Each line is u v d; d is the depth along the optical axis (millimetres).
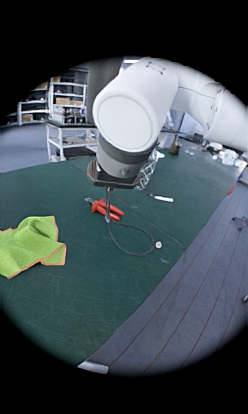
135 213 603
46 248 390
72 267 370
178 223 609
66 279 342
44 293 304
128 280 374
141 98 94
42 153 2921
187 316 1036
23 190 574
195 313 1062
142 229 528
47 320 264
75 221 499
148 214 616
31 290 301
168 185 892
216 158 2097
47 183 648
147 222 573
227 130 115
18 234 370
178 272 1341
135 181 314
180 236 548
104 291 340
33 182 633
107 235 479
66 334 253
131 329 910
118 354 778
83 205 576
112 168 221
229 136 120
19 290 292
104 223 520
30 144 3270
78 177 746
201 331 956
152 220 590
